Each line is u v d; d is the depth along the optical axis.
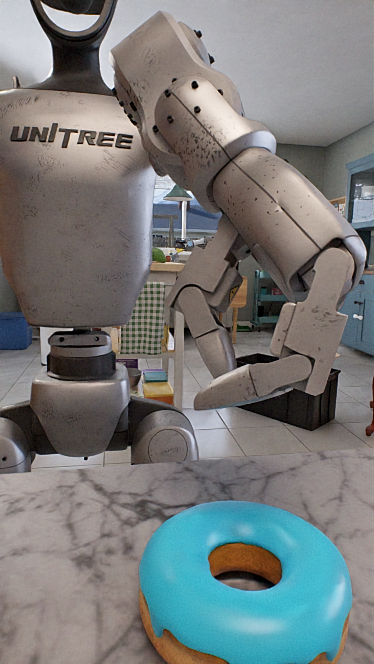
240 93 3.907
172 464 0.338
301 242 0.181
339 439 2.243
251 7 2.571
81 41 0.493
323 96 3.932
